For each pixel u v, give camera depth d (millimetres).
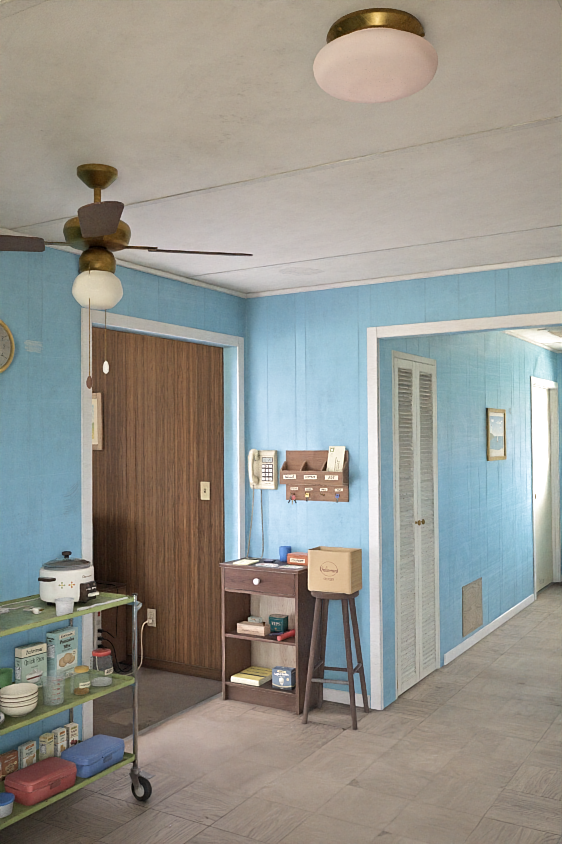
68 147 2489
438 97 2146
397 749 3943
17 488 3474
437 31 1796
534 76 2025
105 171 2650
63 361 3717
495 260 4138
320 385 4752
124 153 2546
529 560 7385
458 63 1951
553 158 2625
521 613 6947
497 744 3997
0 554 3390
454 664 5408
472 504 5986
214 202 3081
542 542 8067
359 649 4458
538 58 1929
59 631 3473
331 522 4700
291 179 2815
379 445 4556
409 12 1715
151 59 1917
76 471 3773
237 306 4959
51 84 2048
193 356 5238
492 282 4235
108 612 5282
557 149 2542
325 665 4704
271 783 3567
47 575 3318
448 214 3275
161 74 1997
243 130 2364
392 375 4743
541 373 7927
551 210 3229
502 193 2998
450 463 5586
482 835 3086
